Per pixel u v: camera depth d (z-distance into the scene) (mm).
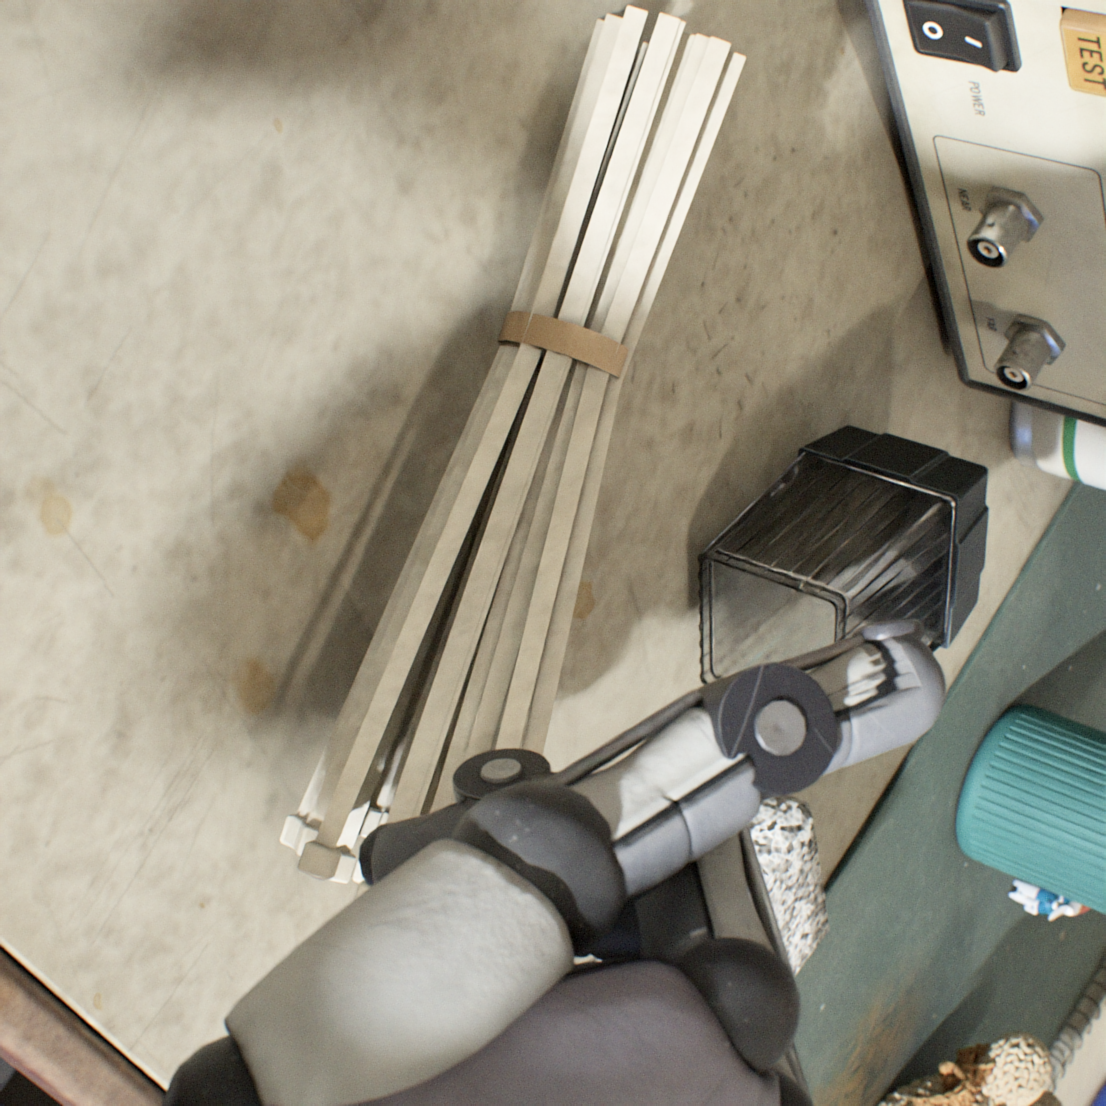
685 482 379
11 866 265
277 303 274
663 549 380
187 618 279
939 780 535
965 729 539
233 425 274
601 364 298
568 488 298
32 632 255
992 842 547
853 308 414
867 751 207
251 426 277
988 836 546
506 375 304
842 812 493
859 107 389
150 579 270
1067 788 532
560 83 310
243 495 280
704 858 207
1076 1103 760
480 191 302
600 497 357
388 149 282
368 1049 170
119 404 256
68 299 243
